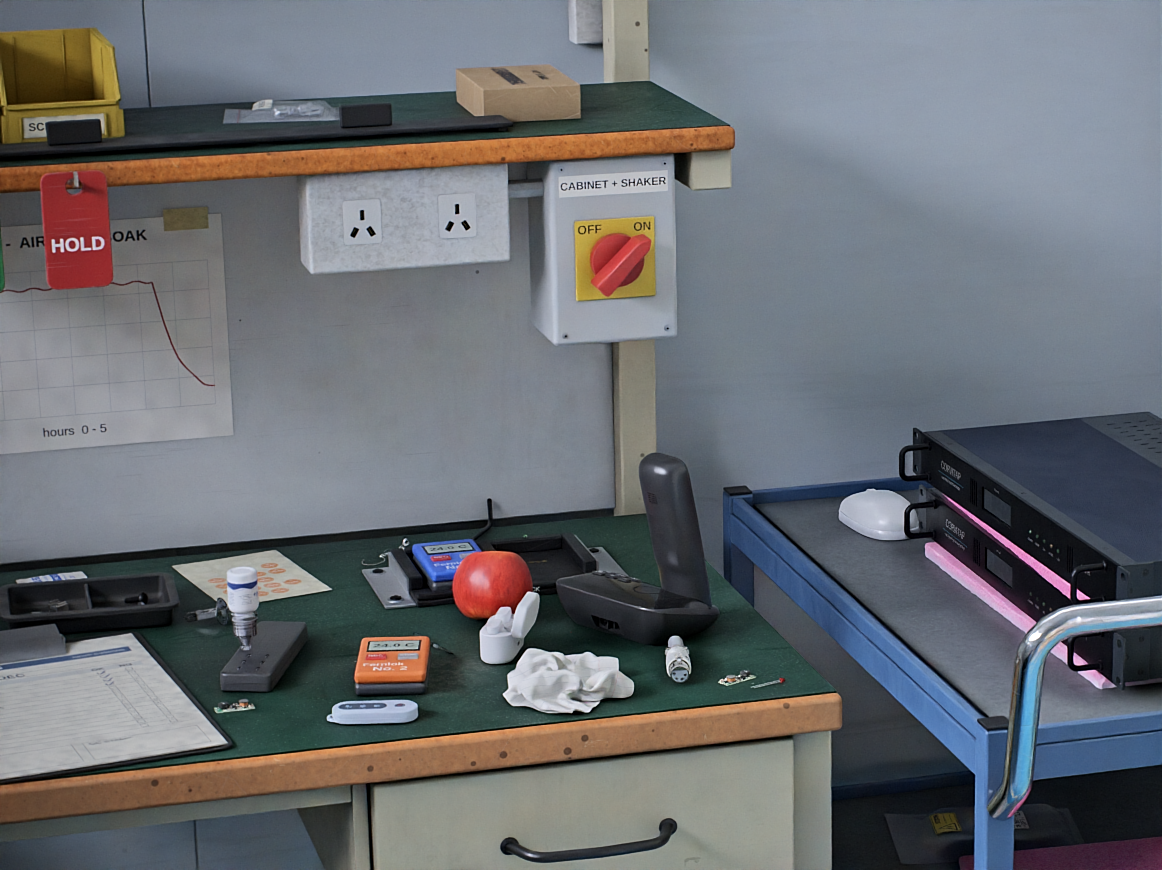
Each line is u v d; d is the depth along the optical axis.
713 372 3.218
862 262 3.233
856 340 3.254
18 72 2.859
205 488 3.047
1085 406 3.350
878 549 3.038
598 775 2.614
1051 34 3.228
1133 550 2.650
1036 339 3.313
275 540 3.130
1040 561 2.764
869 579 2.949
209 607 2.881
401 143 2.722
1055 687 2.665
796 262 3.213
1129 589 2.596
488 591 2.796
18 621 2.787
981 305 3.284
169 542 3.050
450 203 2.747
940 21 3.190
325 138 2.748
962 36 3.201
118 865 3.170
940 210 3.243
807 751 2.684
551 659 2.645
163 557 3.101
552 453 3.140
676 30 3.112
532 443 3.131
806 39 3.154
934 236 3.249
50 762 2.498
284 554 3.033
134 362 2.994
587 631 2.811
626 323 2.823
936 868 3.126
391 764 2.546
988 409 3.318
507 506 3.141
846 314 3.243
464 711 2.617
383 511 3.105
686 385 3.213
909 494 3.215
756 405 3.241
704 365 3.213
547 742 2.580
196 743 2.536
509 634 2.720
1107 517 2.741
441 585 2.891
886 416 3.286
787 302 3.221
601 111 2.873
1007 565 2.846
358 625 2.830
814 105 3.174
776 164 3.179
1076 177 3.278
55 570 2.989
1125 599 2.463
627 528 3.108
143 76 2.974
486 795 2.590
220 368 3.019
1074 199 3.284
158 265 2.976
